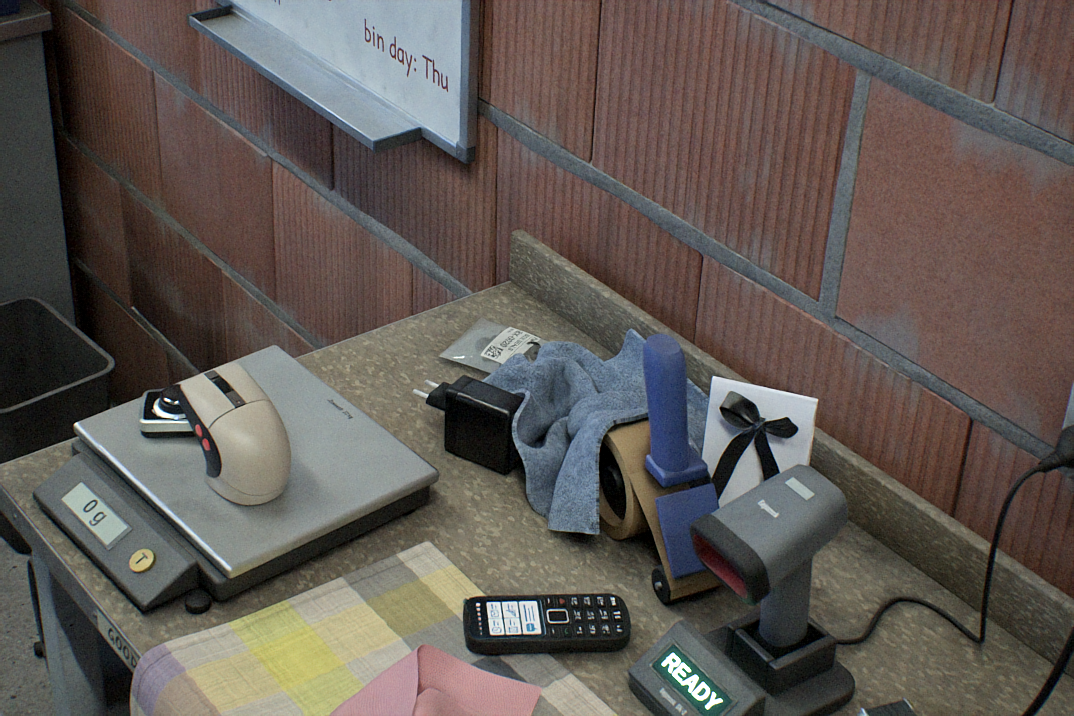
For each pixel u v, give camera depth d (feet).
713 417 5.036
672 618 4.805
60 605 5.431
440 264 6.924
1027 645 4.754
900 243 4.888
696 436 5.259
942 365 4.900
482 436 5.280
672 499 4.739
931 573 4.970
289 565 4.868
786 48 5.021
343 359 5.811
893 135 4.788
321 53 7.049
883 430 5.173
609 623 4.688
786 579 4.368
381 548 5.011
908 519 4.979
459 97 6.345
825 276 5.166
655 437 4.758
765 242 5.347
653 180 5.688
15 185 9.427
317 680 4.555
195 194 8.558
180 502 4.924
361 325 7.592
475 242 6.668
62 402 8.879
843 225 5.042
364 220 7.298
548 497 5.202
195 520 4.860
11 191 9.428
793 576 4.369
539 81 6.013
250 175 8.016
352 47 6.841
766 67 5.110
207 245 8.627
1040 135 4.391
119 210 9.394
